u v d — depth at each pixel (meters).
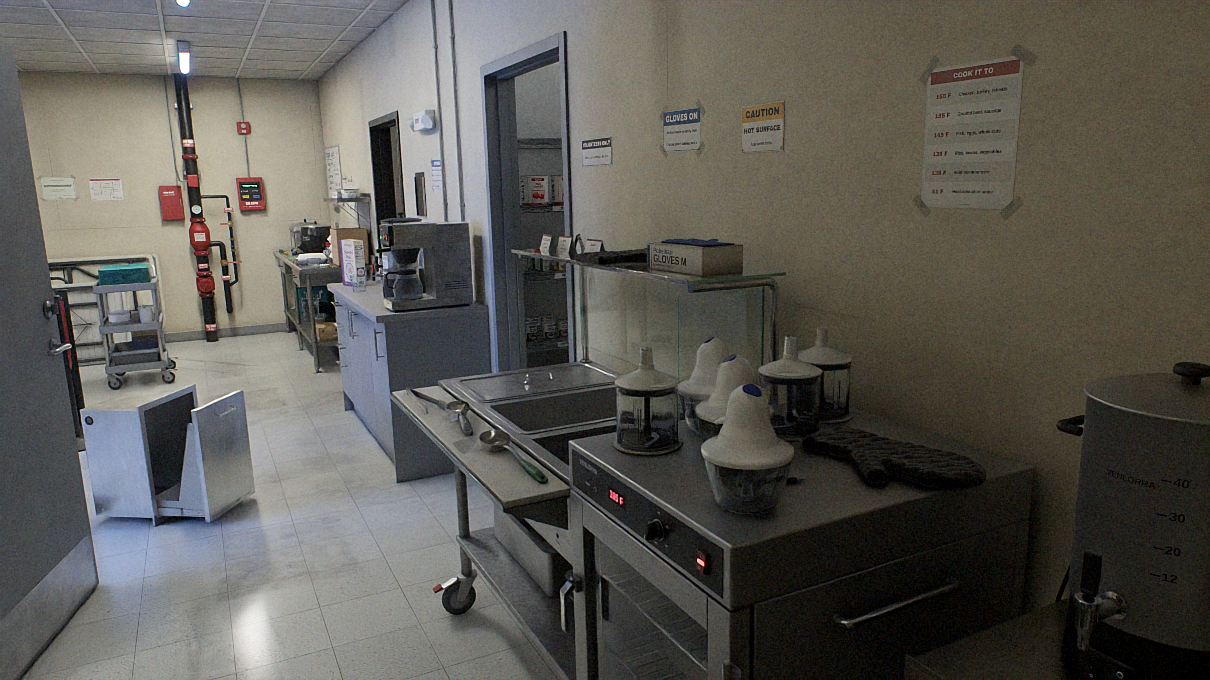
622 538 1.503
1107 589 1.098
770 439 1.265
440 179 4.905
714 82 2.306
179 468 4.172
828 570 1.278
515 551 2.711
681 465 1.520
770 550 1.215
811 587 1.268
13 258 2.746
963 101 1.582
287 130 8.639
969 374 1.641
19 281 2.775
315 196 8.877
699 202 2.441
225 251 8.394
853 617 1.294
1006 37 1.486
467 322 4.316
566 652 2.180
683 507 1.325
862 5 1.785
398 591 3.139
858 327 1.905
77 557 3.067
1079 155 1.390
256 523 3.814
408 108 5.401
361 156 7.012
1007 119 1.502
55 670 2.674
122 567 3.399
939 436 1.650
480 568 2.689
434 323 4.235
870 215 1.832
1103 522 1.095
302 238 8.134
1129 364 1.353
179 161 8.233
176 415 4.112
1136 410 1.033
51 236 7.849
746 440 1.255
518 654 2.699
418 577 3.247
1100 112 1.350
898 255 1.772
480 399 2.538
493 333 4.328
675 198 2.559
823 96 1.924
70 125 7.770
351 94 7.105
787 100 2.039
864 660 1.353
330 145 8.417
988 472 1.446
